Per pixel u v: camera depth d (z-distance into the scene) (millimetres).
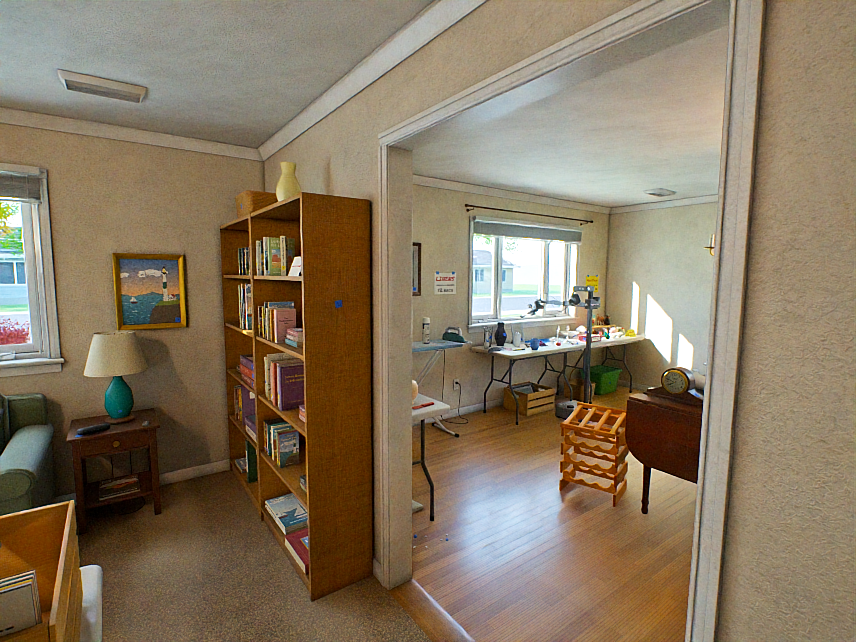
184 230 3095
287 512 2543
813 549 796
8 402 2503
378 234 2013
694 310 5268
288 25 1653
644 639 1829
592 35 1085
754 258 847
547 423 4529
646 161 3579
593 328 5714
